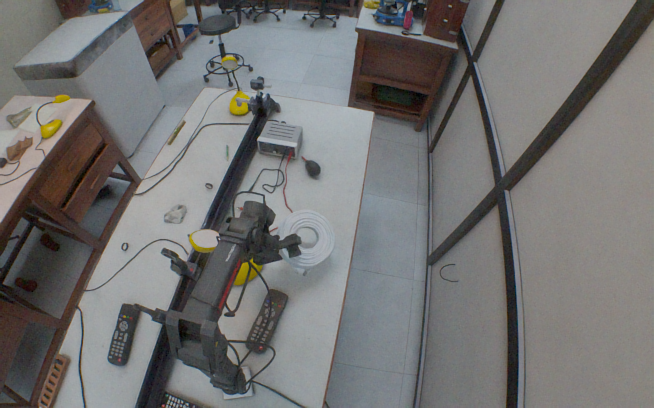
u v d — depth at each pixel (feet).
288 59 10.051
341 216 3.431
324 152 3.932
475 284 3.944
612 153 1.831
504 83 3.985
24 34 5.708
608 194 1.839
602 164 1.940
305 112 4.339
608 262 1.726
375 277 6.010
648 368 1.141
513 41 3.733
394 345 5.285
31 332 4.722
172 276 2.937
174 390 2.340
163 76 9.421
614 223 1.734
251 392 2.358
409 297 5.803
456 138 5.964
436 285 5.505
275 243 2.376
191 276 2.631
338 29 11.545
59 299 5.209
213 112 4.281
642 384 1.141
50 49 4.928
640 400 1.110
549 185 2.680
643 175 1.500
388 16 5.970
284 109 4.358
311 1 13.219
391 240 6.474
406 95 8.263
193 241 2.077
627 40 1.566
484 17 4.929
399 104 8.153
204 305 1.447
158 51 8.898
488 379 2.920
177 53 9.752
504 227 3.359
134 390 2.287
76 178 4.577
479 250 4.067
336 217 3.421
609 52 1.779
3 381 3.080
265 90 9.019
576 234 2.158
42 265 5.564
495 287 3.384
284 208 3.451
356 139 4.090
